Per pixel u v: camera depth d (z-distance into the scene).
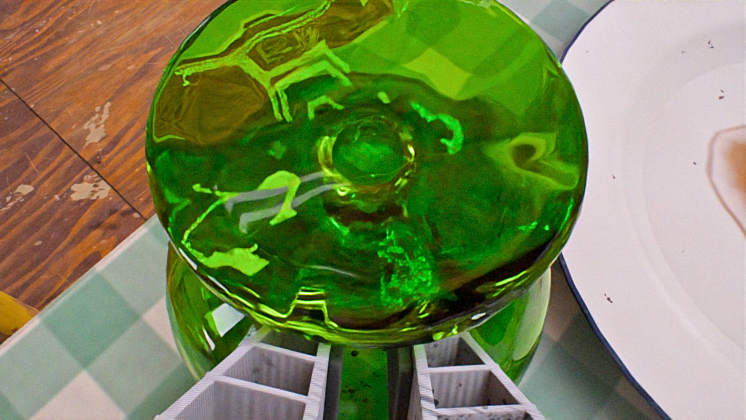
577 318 0.220
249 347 0.076
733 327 0.217
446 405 0.077
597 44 0.252
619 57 0.251
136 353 0.207
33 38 1.184
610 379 0.211
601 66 0.248
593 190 0.223
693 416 0.188
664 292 0.209
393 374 0.088
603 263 0.210
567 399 0.207
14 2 1.221
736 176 0.245
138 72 1.160
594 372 0.212
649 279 0.210
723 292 0.223
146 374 0.204
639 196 0.236
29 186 1.045
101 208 1.033
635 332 0.199
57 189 1.045
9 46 1.172
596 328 0.197
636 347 0.196
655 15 0.262
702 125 0.256
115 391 0.201
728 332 0.216
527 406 0.069
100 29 1.201
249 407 0.068
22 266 0.982
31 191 1.041
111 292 0.216
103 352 0.206
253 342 0.078
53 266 0.984
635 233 0.220
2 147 1.075
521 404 0.070
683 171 0.245
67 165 1.066
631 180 0.235
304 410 0.066
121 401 0.200
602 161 0.230
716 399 0.192
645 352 0.196
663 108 0.258
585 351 0.215
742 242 0.232
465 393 0.078
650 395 0.189
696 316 0.213
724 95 0.263
